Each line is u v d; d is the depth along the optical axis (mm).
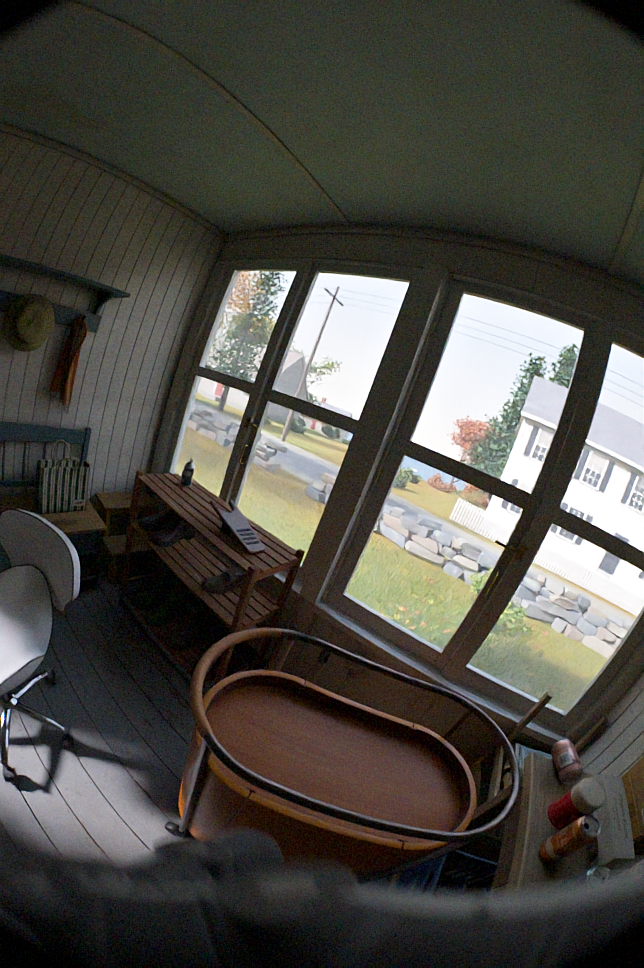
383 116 533
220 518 1295
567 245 743
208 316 1836
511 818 394
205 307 1812
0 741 478
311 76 414
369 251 1243
